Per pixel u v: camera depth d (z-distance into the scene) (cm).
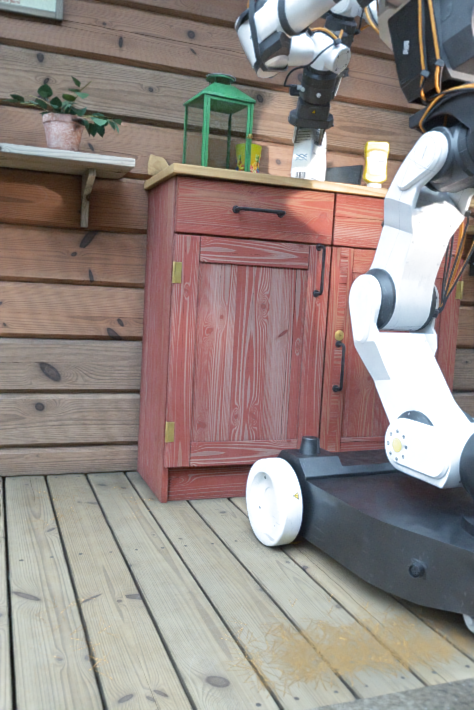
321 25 214.7
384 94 225.2
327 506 140.0
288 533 146.4
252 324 181.3
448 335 203.6
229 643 110.2
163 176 176.9
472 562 111.2
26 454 197.0
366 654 108.8
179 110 201.7
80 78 190.8
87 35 190.2
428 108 135.2
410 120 141.5
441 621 121.5
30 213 190.1
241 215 176.3
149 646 107.8
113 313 201.4
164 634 112.0
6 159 173.9
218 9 202.5
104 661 102.8
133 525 161.9
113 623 114.5
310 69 167.9
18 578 129.7
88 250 196.8
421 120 137.2
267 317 182.6
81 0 189.2
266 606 123.9
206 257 174.3
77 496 181.3
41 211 191.1
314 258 185.1
